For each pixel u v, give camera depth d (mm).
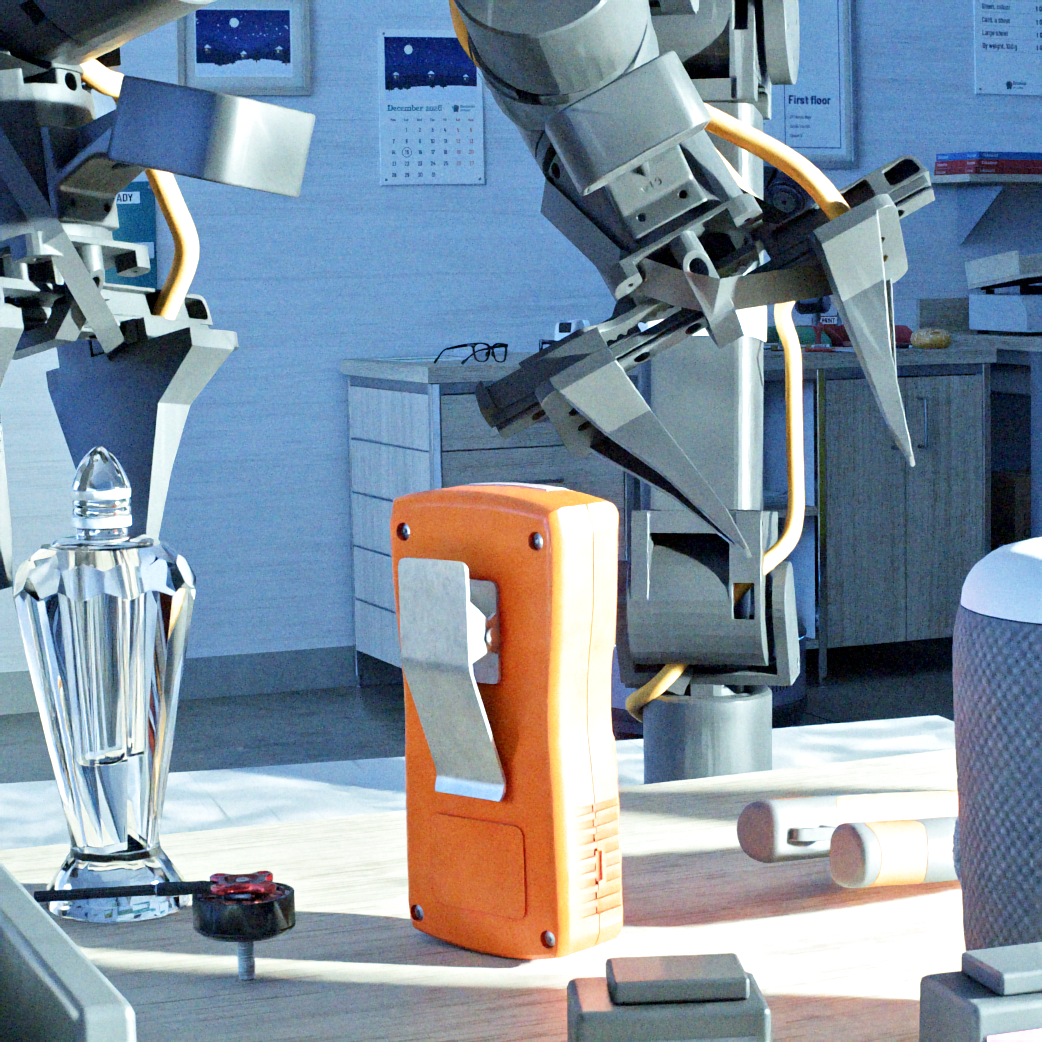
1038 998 504
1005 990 505
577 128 785
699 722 1166
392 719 6396
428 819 717
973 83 7515
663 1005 508
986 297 7268
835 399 6658
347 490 6858
